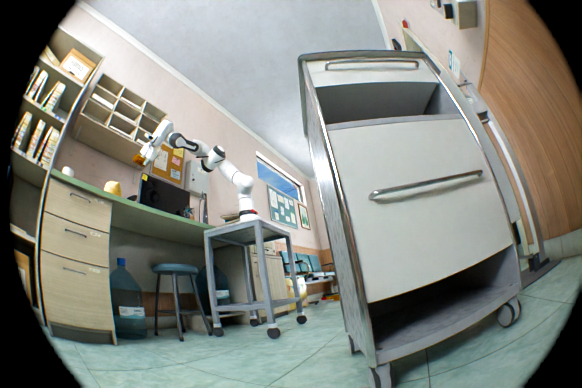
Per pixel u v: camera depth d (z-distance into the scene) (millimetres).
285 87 2989
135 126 1364
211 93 2800
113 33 1346
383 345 364
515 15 299
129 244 1258
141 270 1277
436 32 1073
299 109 3454
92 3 822
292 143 4264
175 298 1095
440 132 501
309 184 5686
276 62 2566
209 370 547
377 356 325
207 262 1344
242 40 2165
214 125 2879
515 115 659
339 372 483
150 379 368
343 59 621
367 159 479
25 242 416
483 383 171
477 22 587
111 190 907
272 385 442
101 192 798
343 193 448
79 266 584
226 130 3117
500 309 359
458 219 413
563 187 402
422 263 387
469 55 848
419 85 598
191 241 1722
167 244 1587
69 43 655
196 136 2489
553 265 420
